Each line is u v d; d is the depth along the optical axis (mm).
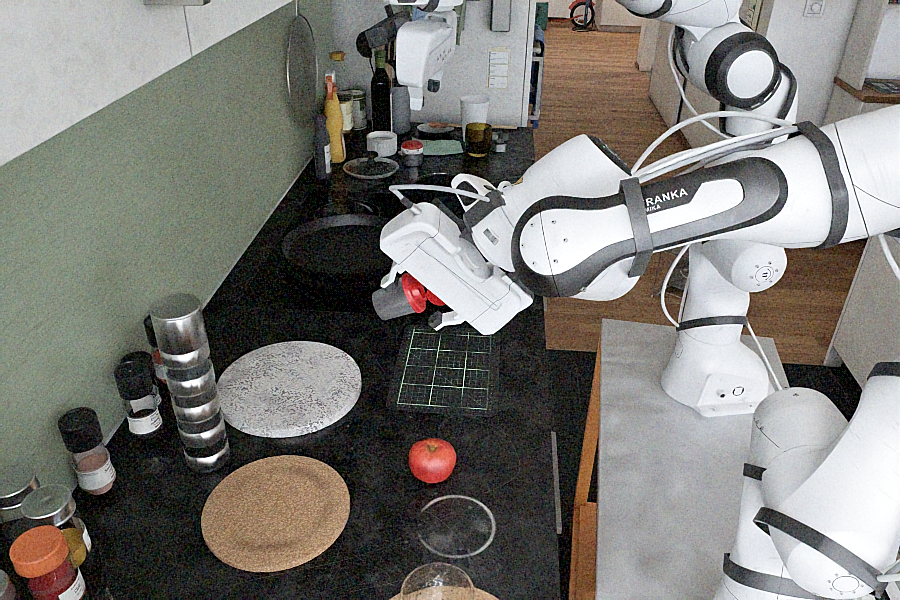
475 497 943
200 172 1292
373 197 1801
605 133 5139
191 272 1280
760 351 1430
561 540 1991
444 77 2263
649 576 1032
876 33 3218
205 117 1299
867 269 2444
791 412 770
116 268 1022
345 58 2256
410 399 1112
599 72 6735
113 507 915
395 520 907
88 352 962
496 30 2116
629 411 1351
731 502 1157
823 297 3176
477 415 1084
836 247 3614
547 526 903
